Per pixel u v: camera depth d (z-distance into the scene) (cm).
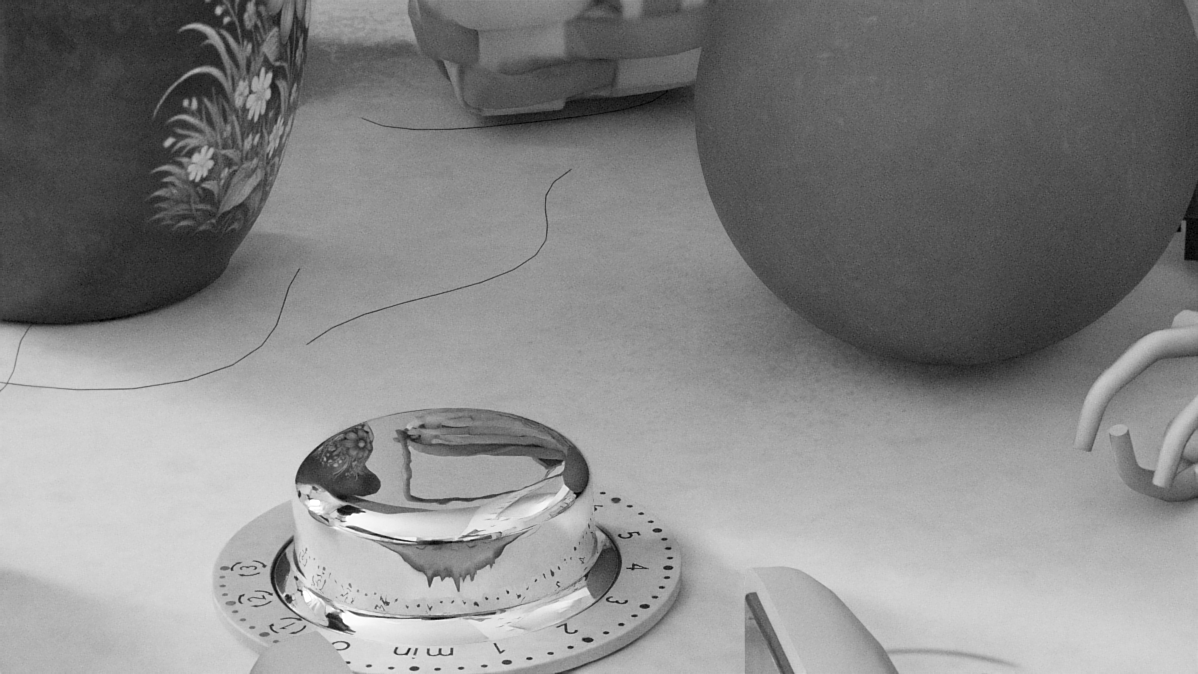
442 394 55.7
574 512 47.1
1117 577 48.3
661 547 49.0
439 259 62.1
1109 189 51.9
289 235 63.7
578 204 65.0
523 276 61.1
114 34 55.3
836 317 54.0
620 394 55.5
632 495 51.6
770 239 53.5
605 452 53.2
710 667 45.9
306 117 71.0
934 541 49.7
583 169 67.1
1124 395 54.9
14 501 51.9
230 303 60.2
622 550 48.9
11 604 48.3
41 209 56.7
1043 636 46.5
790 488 51.7
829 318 54.2
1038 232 51.7
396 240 63.2
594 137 69.1
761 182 53.0
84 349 58.1
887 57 51.3
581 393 55.6
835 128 51.7
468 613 46.4
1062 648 46.1
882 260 52.3
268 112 58.6
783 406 54.9
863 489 51.6
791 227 52.9
